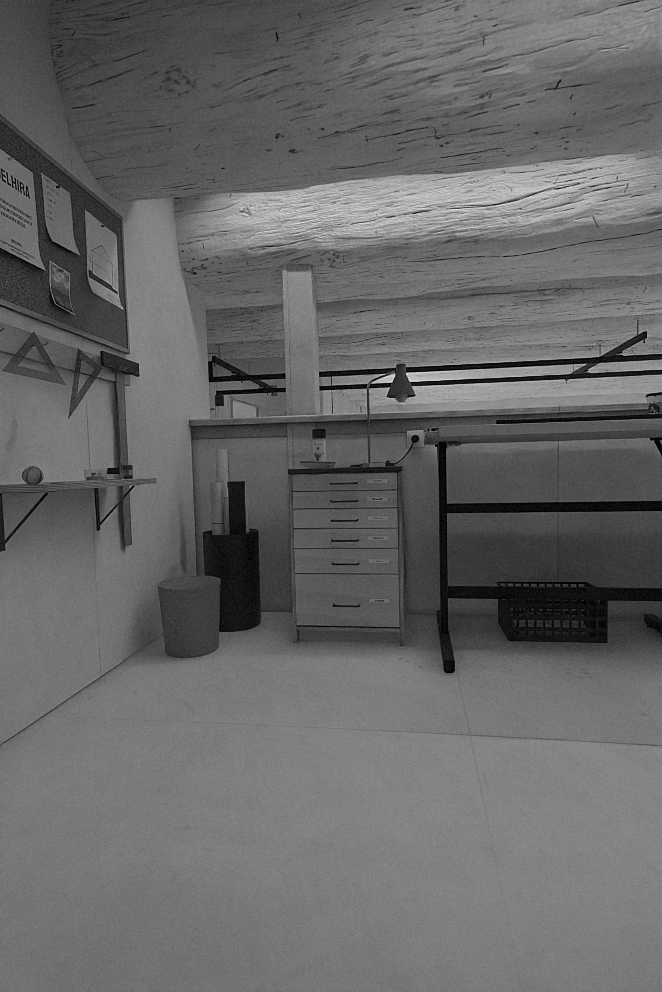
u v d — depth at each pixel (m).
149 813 1.249
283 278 2.786
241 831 1.179
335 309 4.711
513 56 1.695
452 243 2.636
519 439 2.287
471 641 2.370
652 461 2.599
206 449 2.911
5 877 1.071
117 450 2.202
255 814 1.234
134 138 1.946
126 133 1.934
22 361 1.682
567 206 2.531
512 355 6.627
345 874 1.050
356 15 1.703
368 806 1.252
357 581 2.334
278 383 7.234
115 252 2.190
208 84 1.817
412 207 2.617
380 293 3.808
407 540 2.790
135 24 1.809
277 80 1.786
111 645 2.141
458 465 2.728
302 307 2.786
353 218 2.656
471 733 1.573
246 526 2.700
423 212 2.611
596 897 0.986
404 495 2.777
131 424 2.314
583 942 0.897
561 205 2.533
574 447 2.644
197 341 3.032
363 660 2.171
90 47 1.837
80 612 1.948
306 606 2.374
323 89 1.785
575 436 2.126
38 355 1.727
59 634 1.834
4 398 1.606
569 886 1.011
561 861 1.073
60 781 1.388
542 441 2.663
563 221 2.546
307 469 2.324
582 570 2.678
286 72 1.772
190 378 2.929
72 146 1.954
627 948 0.885
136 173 2.059
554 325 5.460
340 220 2.667
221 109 1.857
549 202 2.538
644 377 8.460
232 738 1.578
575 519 2.666
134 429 2.338
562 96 1.754
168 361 2.671
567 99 1.758
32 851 1.140
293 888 1.019
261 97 1.819
